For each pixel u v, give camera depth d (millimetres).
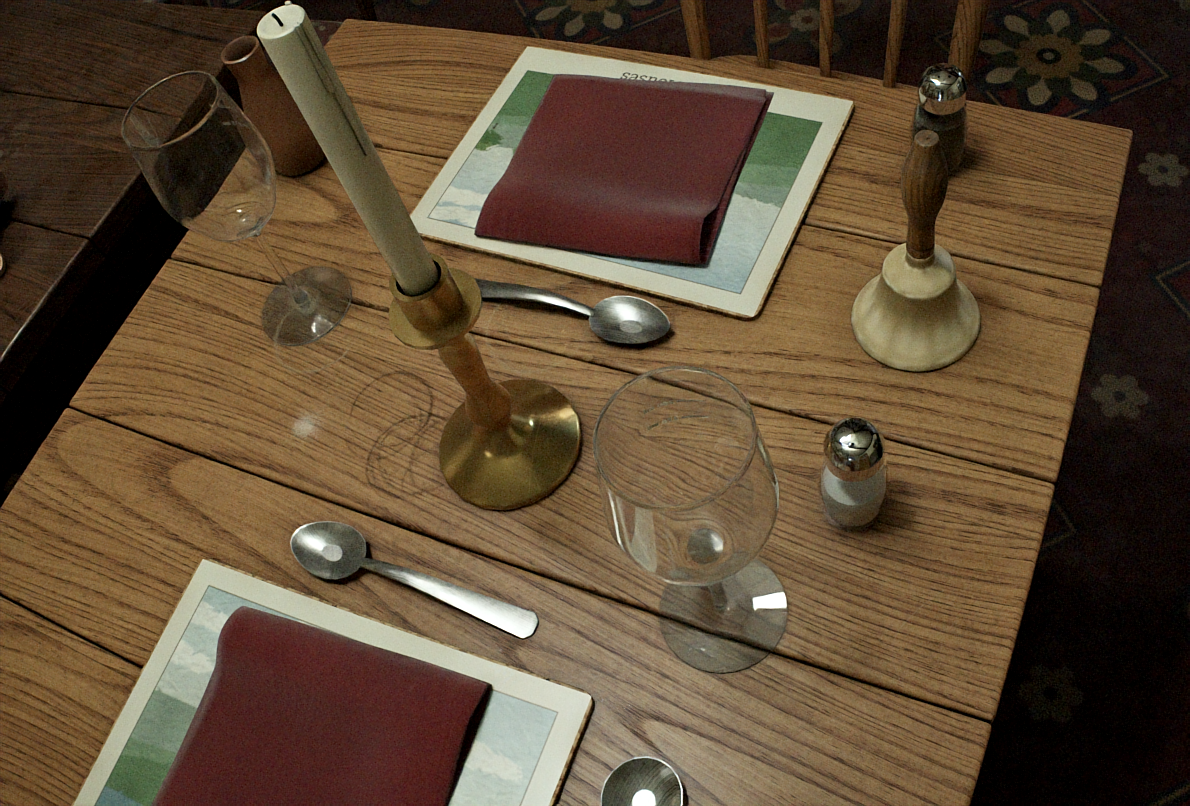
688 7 1160
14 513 734
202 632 648
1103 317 1484
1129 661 1240
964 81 660
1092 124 722
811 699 562
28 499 738
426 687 586
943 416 631
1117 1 1798
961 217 702
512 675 596
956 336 641
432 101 865
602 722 578
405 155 838
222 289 803
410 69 893
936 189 550
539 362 708
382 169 463
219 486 709
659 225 716
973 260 684
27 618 686
